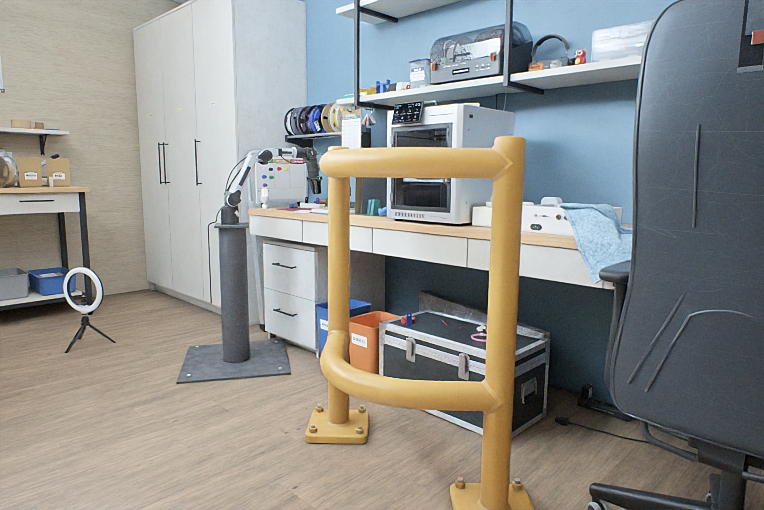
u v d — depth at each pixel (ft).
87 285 11.742
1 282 11.027
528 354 6.435
